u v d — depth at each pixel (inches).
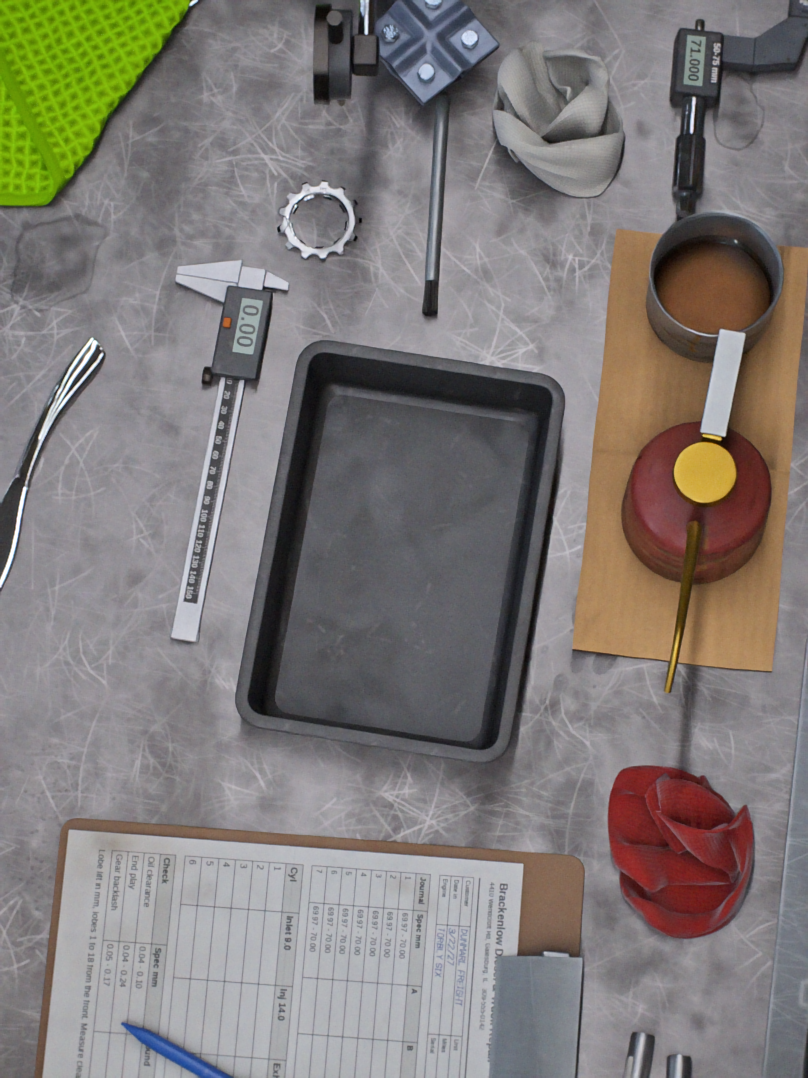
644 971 76.32
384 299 80.64
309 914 76.54
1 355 80.39
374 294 80.68
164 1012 75.99
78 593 78.82
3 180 81.29
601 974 76.31
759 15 82.46
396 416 79.70
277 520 77.19
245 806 77.43
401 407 79.76
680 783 76.49
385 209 81.25
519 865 76.78
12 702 78.15
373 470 79.36
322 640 78.28
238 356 79.70
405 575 78.67
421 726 77.72
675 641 70.88
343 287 80.73
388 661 78.13
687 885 76.73
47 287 80.79
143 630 78.56
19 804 77.51
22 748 77.86
